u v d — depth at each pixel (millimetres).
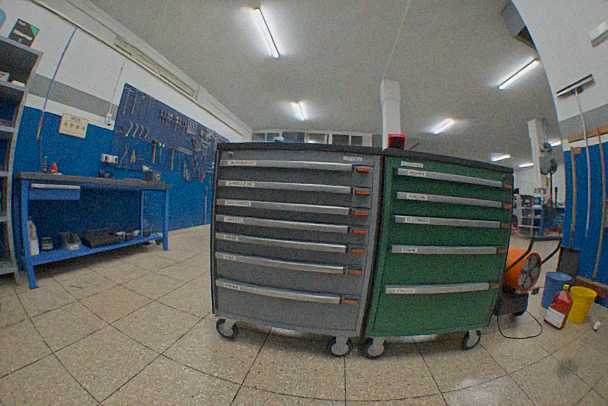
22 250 743
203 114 3693
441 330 752
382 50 3753
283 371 745
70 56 964
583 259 680
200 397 521
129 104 1971
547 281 872
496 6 1459
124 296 1076
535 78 2480
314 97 6627
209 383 606
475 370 579
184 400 484
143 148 2366
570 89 681
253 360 798
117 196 2029
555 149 5253
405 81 4818
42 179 785
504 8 1294
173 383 550
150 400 425
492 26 1922
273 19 3129
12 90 398
